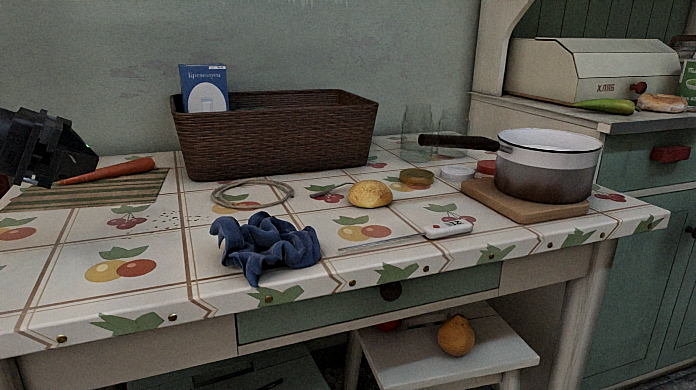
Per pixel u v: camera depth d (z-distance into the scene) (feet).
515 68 3.977
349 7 3.689
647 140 3.266
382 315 2.206
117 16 3.136
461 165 3.259
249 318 1.941
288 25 3.564
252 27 3.473
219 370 2.744
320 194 2.608
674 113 3.321
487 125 4.164
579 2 4.391
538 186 2.369
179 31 3.303
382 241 2.022
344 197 2.611
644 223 2.433
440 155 3.507
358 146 3.093
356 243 2.058
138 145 3.457
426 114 4.277
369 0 3.729
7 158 1.516
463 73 4.276
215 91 3.143
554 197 2.364
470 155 3.520
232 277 1.764
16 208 2.368
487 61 4.063
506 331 3.114
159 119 3.450
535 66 3.760
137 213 2.345
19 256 1.896
